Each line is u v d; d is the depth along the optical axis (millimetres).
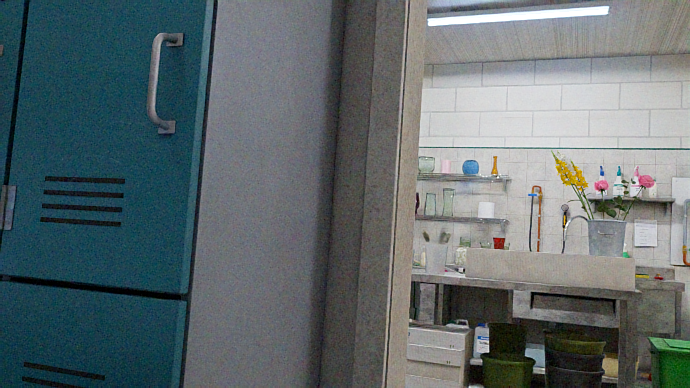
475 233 5423
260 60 886
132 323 753
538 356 4601
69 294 792
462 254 5030
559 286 2859
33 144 841
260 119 891
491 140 5468
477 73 5577
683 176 4899
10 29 879
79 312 783
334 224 1162
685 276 4820
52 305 799
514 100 5434
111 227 780
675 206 4885
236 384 853
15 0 882
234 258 837
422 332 3098
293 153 994
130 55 798
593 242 3239
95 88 813
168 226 750
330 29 1117
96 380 762
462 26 4731
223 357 820
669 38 4697
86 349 773
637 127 5061
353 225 1148
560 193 5209
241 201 850
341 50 1169
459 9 4405
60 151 823
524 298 4608
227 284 823
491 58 5453
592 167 5142
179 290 735
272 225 935
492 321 5293
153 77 734
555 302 3061
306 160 1040
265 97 903
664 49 4941
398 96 1127
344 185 1163
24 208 834
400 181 1135
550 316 4531
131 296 759
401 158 1136
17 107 858
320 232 1104
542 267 2918
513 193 5345
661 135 4992
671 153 4946
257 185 889
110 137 796
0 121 867
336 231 1159
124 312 759
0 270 837
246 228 864
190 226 749
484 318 5319
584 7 4083
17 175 845
